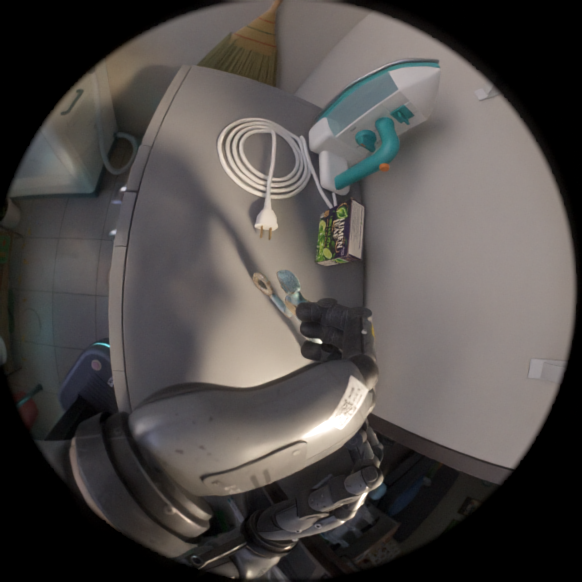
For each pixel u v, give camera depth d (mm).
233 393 64
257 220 259
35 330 593
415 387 265
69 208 705
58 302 689
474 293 200
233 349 251
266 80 608
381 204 348
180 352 221
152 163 202
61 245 695
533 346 118
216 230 244
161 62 427
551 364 86
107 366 642
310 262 308
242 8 252
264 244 274
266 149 277
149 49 337
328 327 152
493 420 142
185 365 222
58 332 679
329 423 66
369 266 375
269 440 57
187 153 223
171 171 215
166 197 214
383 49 259
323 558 354
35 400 523
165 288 215
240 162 253
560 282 91
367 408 80
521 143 105
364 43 303
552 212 92
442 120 207
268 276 276
